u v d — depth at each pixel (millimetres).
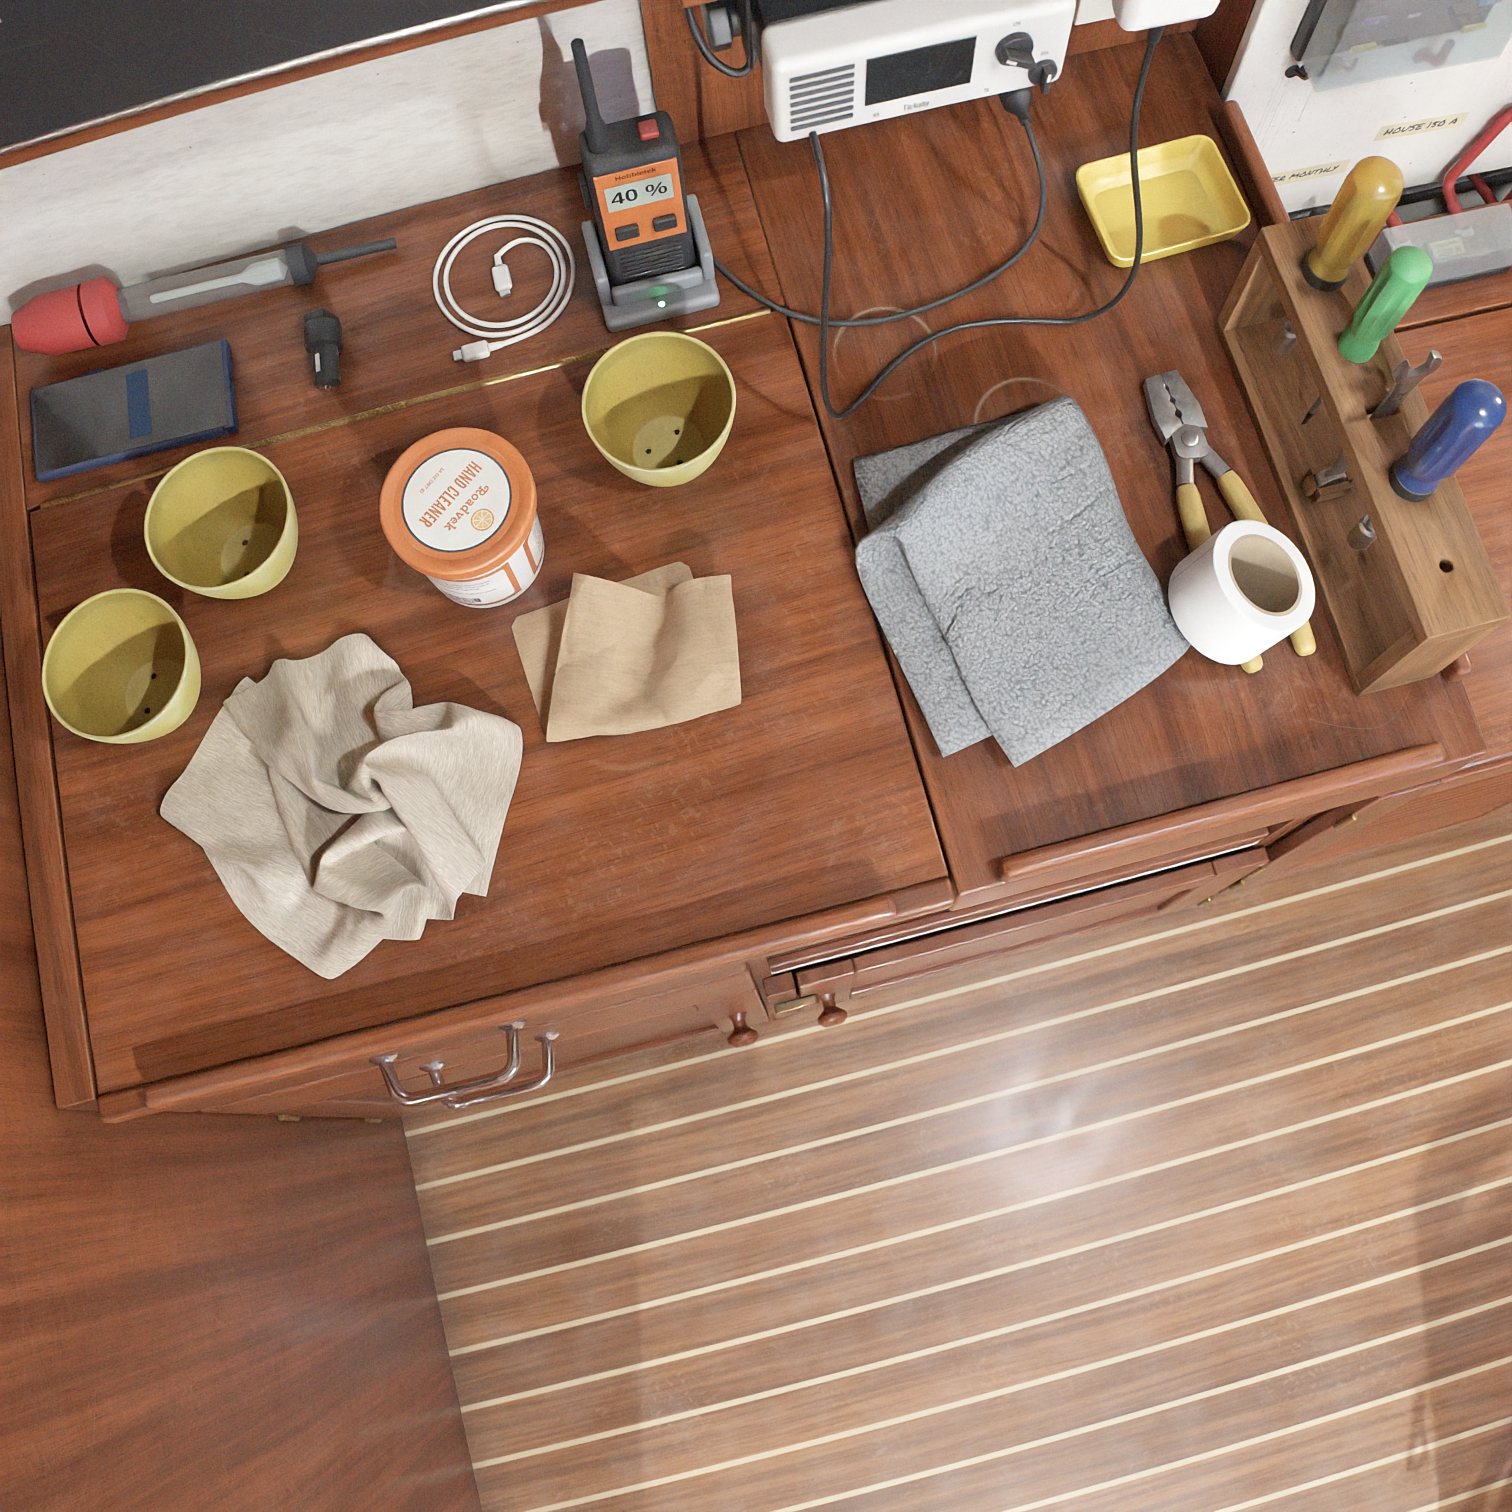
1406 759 864
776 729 908
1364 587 905
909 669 898
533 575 932
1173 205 988
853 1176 1607
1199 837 907
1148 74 1020
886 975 1488
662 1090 1640
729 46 709
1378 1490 1497
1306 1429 1517
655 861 891
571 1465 1543
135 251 984
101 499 971
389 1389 1351
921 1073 1632
